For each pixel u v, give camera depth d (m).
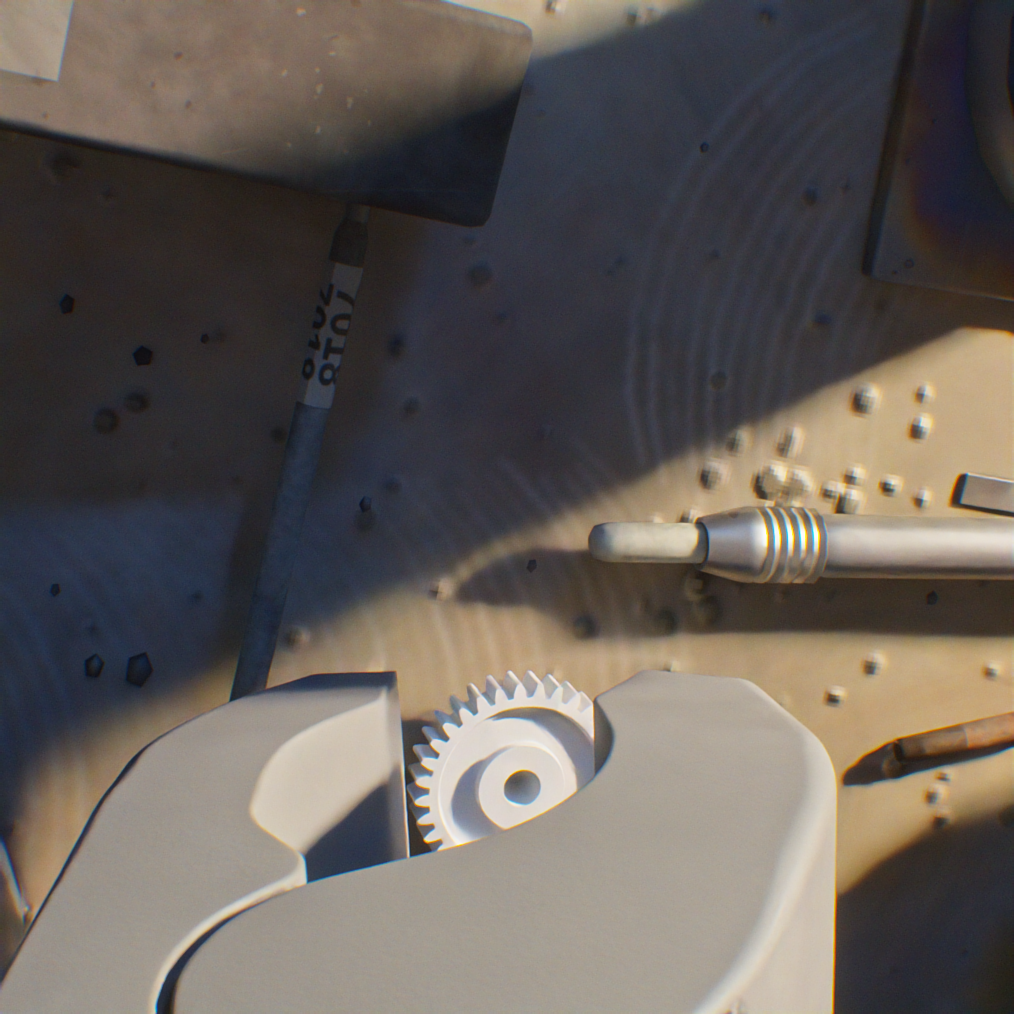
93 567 0.267
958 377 0.297
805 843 0.173
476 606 0.285
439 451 0.277
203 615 0.273
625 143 0.273
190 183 0.257
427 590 0.282
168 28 0.213
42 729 0.271
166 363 0.263
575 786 0.286
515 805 0.282
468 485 0.280
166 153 0.218
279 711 0.218
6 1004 0.149
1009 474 0.305
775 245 0.283
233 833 0.178
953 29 0.277
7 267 0.253
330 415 0.271
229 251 0.261
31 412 0.259
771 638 0.300
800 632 0.301
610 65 0.269
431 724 0.288
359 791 0.220
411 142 0.230
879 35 0.279
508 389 0.277
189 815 0.182
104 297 0.258
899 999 0.325
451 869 0.169
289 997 0.149
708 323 0.283
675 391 0.285
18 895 0.270
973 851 0.322
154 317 0.261
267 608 0.259
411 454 0.276
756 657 0.300
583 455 0.283
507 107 0.234
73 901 0.166
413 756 0.288
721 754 0.194
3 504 0.261
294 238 0.263
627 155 0.273
